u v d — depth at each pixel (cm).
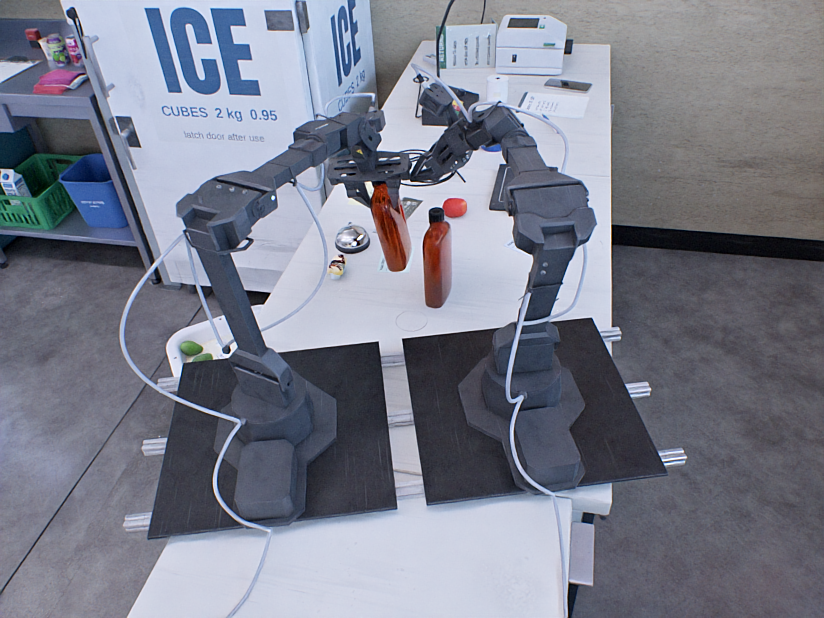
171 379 127.1
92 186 289.5
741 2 237.6
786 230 289.3
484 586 94.8
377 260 156.2
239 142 232.7
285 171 95.1
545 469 100.1
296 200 243.3
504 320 137.7
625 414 113.7
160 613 94.3
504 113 100.2
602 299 141.0
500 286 146.3
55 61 275.7
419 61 252.0
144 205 269.5
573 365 123.2
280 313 143.4
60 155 328.6
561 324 131.8
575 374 121.4
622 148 282.3
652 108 268.8
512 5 255.6
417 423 114.8
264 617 93.1
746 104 259.6
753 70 251.2
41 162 334.3
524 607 92.2
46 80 255.6
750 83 254.4
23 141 339.1
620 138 279.7
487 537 100.6
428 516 103.9
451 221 167.0
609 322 135.5
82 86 257.9
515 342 90.5
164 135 237.8
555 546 98.9
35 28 302.2
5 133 327.5
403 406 121.4
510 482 104.6
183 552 101.5
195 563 100.0
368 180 118.1
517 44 229.2
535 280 88.9
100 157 309.6
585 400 116.6
